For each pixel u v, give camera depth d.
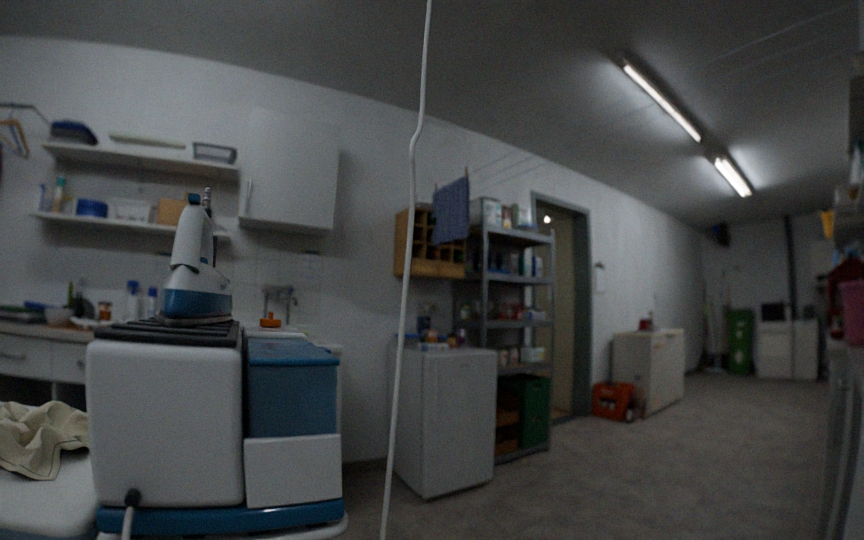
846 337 1.090
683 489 1.828
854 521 0.427
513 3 1.666
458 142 3.057
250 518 0.283
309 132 2.077
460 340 2.523
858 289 0.950
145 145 1.704
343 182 2.482
